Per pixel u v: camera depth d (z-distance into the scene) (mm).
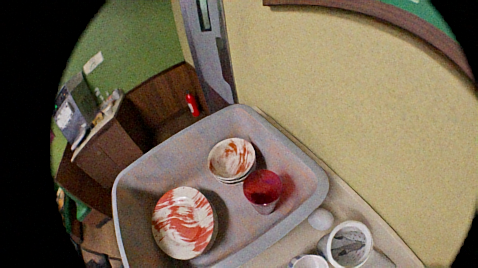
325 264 248
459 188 80
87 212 652
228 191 456
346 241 313
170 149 376
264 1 221
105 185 1130
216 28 573
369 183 296
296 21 228
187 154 425
